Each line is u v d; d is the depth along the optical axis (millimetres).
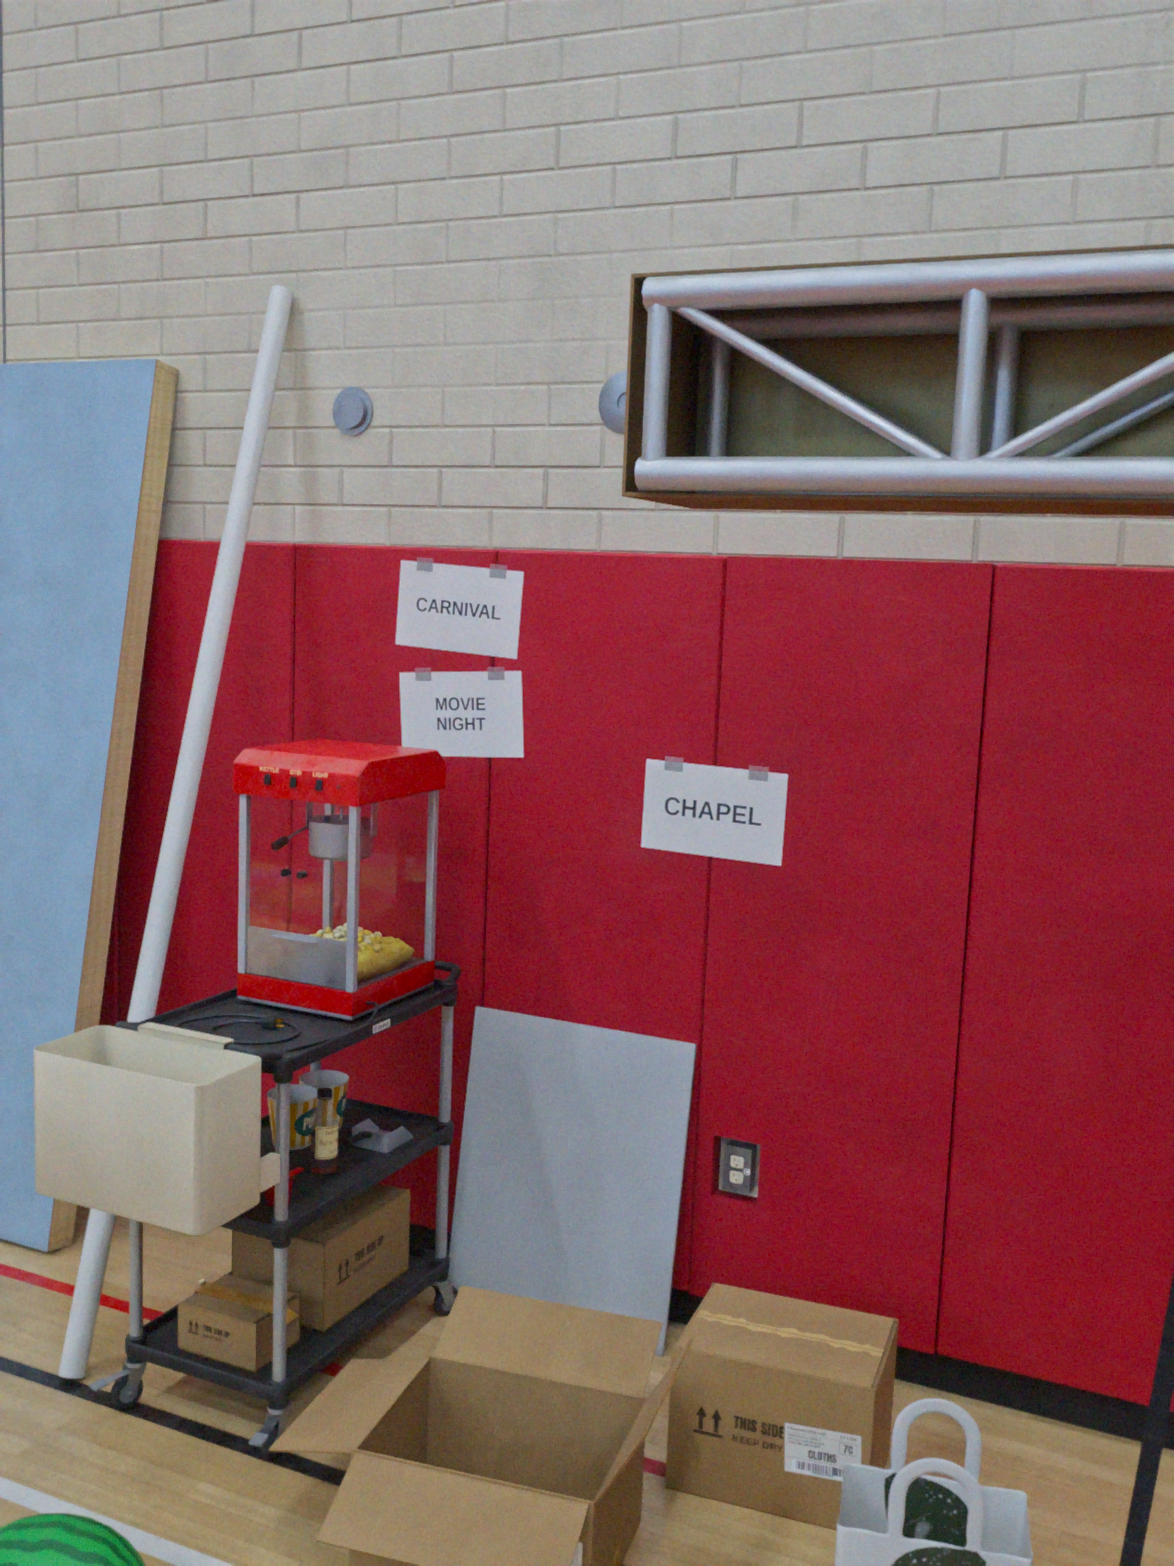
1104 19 3088
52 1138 2972
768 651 3471
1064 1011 3270
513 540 3787
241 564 3828
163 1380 3437
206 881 4241
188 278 4127
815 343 2362
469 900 3881
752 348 2107
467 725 3829
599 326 3629
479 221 3736
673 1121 3650
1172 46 3040
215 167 4052
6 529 4268
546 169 3645
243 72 3983
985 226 3229
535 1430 3032
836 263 2058
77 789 4092
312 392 3995
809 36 3346
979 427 1994
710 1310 3220
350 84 3850
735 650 3504
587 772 3699
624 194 3568
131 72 4137
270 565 4037
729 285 2098
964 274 1962
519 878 3811
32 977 4110
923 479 2014
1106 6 3084
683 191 3505
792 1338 3113
